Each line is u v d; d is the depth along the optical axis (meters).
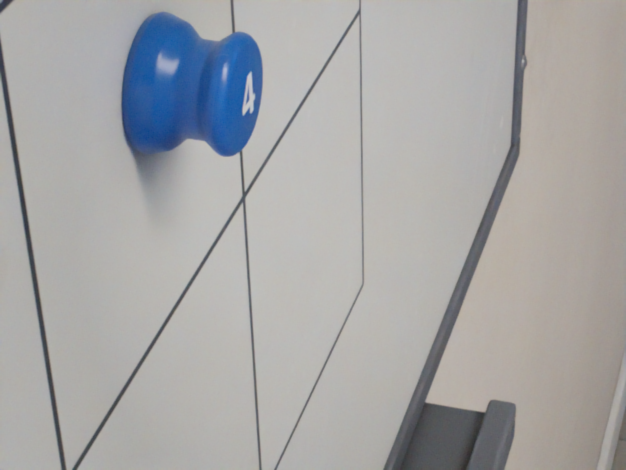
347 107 0.501
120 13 0.318
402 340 0.638
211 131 0.326
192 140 0.369
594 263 1.607
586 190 1.423
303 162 0.461
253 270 0.430
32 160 0.289
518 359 1.136
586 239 1.490
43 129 0.291
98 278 0.327
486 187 0.783
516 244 1.039
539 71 1.024
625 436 2.240
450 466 0.662
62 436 0.321
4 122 0.276
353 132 0.513
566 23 1.119
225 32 0.380
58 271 0.307
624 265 2.021
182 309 0.379
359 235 0.541
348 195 0.518
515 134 0.835
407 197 0.607
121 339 0.344
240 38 0.330
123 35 0.321
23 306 0.294
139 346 0.355
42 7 0.284
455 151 0.689
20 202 0.286
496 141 0.792
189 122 0.329
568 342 1.468
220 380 0.416
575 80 1.221
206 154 0.379
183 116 0.328
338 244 0.515
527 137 1.016
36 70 0.285
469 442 0.675
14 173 0.283
